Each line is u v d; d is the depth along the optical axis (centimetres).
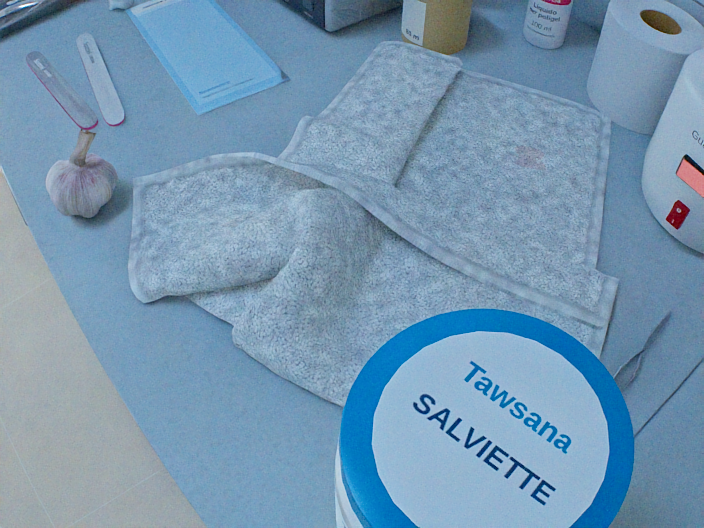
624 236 48.0
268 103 56.0
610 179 51.6
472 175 50.6
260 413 39.2
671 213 45.0
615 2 51.5
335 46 61.3
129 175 50.7
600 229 47.7
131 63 60.0
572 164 51.8
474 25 64.4
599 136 53.9
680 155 42.9
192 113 55.2
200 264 41.6
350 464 20.5
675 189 44.5
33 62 60.3
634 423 38.8
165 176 49.2
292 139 51.9
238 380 40.4
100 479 124.0
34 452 126.2
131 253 45.2
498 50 61.8
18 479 122.1
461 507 19.6
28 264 156.1
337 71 58.8
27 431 129.0
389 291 43.6
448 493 19.9
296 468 37.1
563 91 58.3
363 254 44.2
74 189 45.0
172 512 120.9
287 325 38.9
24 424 130.0
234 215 46.9
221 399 39.6
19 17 63.5
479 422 21.4
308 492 36.3
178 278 41.9
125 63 60.0
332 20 60.0
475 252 45.0
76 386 136.5
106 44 62.2
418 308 42.8
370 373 22.4
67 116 55.3
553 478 20.1
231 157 47.3
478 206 48.7
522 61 60.9
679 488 36.0
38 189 49.9
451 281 43.8
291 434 38.4
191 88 57.1
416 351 23.0
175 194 48.7
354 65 59.4
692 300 44.5
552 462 20.5
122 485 123.6
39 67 59.7
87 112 55.0
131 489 123.2
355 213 43.9
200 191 48.6
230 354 41.5
